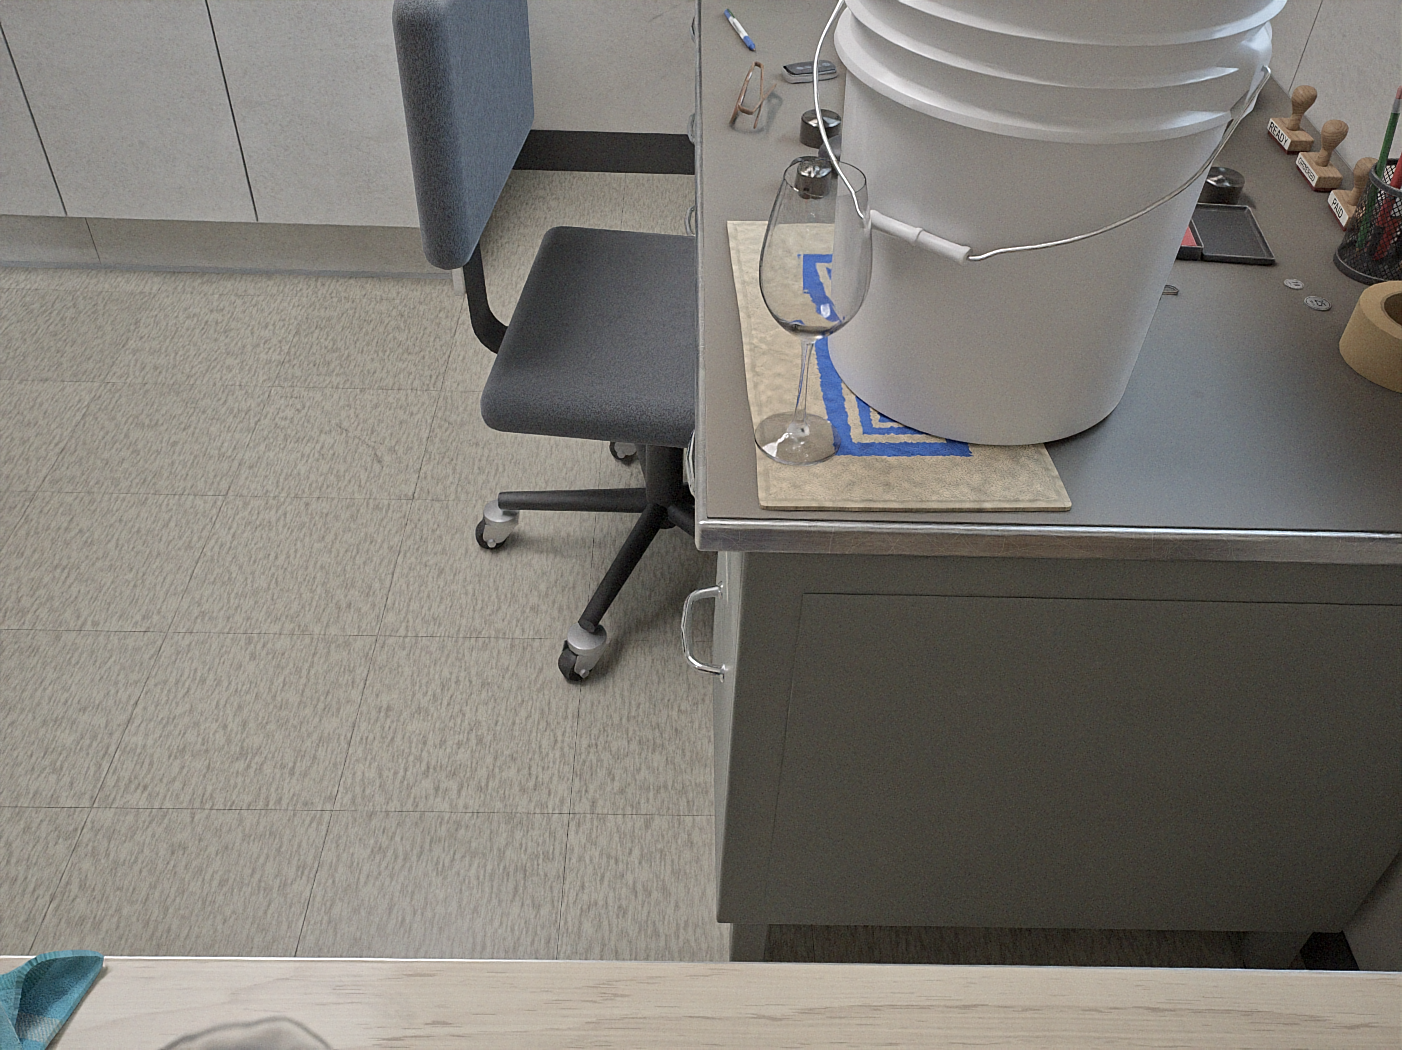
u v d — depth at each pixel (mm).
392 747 1674
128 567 1911
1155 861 1271
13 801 1593
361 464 2111
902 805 1204
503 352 1578
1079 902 1324
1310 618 1028
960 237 880
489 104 1435
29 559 1917
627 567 1781
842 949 1477
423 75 1257
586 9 2684
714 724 1517
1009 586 1003
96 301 2453
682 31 2716
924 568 989
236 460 2108
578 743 1689
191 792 1611
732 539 939
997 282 893
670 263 1746
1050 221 854
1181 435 1028
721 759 1307
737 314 1142
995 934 1499
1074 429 1005
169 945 1454
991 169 838
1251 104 844
